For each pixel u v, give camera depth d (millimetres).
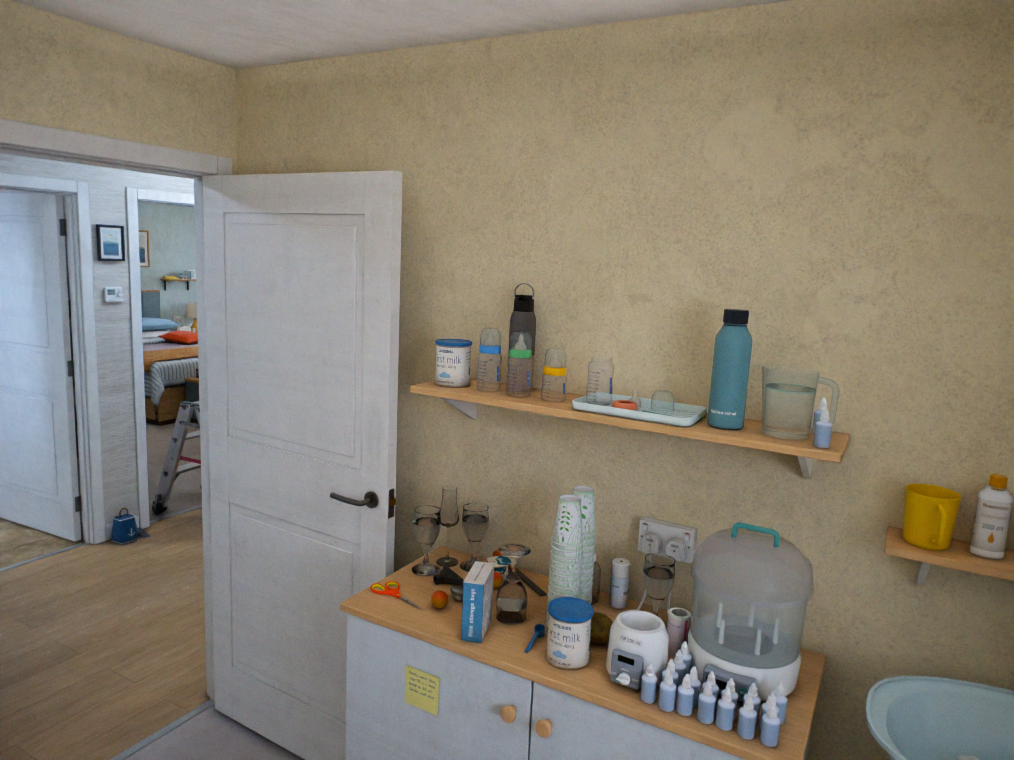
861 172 1573
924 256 1534
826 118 1594
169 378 6877
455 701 1714
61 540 4194
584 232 1910
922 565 1515
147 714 2692
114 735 2569
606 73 1828
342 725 2358
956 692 1494
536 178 1960
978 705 1482
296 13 1850
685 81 1734
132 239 4129
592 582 1849
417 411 2260
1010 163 1442
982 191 1470
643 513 1924
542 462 2059
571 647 1587
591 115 1861
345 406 2182
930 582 1604
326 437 2241
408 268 2210
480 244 2073
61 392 4040
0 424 4339
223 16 1903
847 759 1740
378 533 2170
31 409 4184
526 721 1619
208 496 2648
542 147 1940
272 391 2348
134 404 4278
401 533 2354
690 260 1781
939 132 1494
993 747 1470
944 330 1532
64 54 1985
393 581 1970
